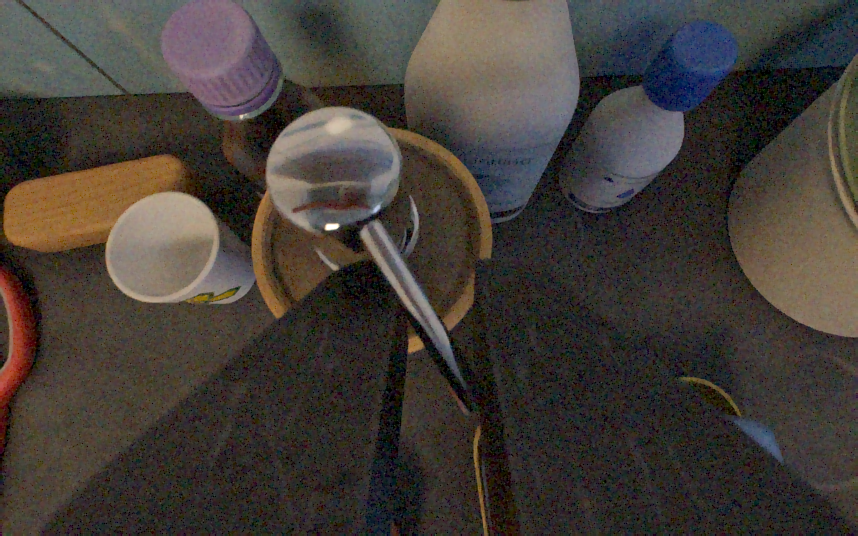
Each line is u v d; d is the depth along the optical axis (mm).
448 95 133
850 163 149
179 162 218
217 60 128
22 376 225
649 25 222
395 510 209
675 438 52
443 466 212
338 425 55
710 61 138
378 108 258
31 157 259
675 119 168
